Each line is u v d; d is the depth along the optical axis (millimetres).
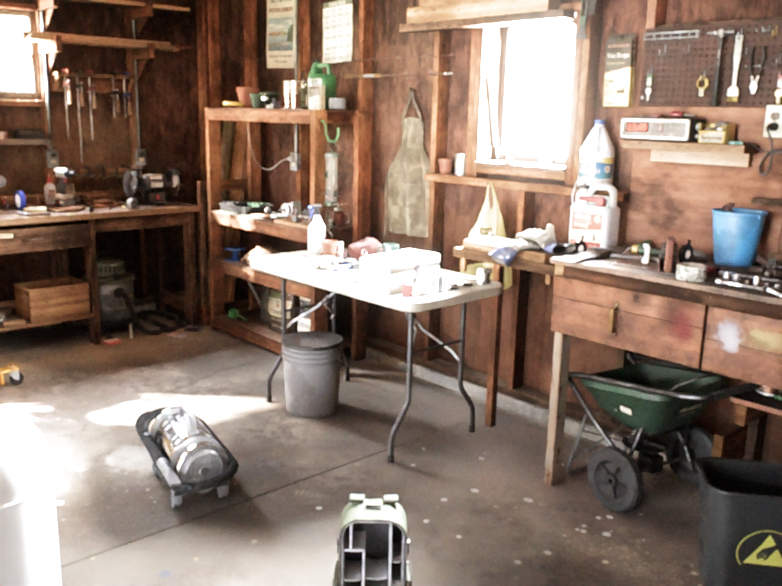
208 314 5470
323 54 4938
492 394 3764
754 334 2495
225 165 5631
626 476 2923
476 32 3911
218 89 5859
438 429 3766
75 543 2717
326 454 3465
